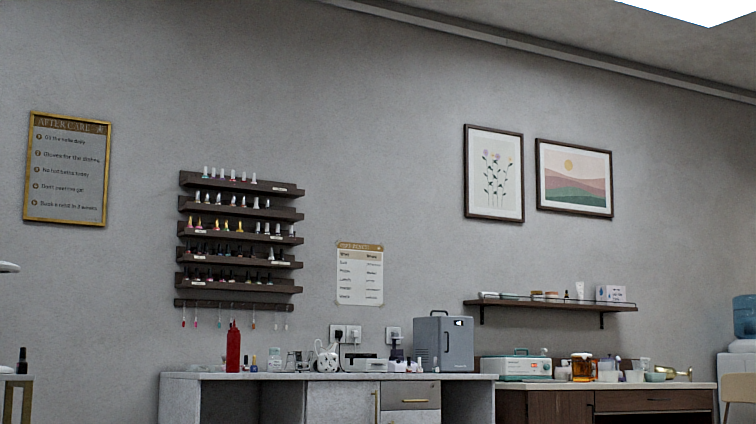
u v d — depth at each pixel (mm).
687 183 5902
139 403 3899
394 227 4690
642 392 4609
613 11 4986
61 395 3740
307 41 4571
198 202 4053
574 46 5533
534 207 5199
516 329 5013
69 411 3747
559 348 5154
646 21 5125
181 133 4161
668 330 5628
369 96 4719
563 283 5235
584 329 5271
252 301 4230
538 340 5083
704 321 5808
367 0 4794
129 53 4085
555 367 4949
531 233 5161
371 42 4771
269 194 4306
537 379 4465
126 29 4092
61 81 3912
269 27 4470
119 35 4072
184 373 3707
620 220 5541
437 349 4375
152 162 4072
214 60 4295
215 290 4144
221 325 4136
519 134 5185
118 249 3941
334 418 3855
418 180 4807
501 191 5073
